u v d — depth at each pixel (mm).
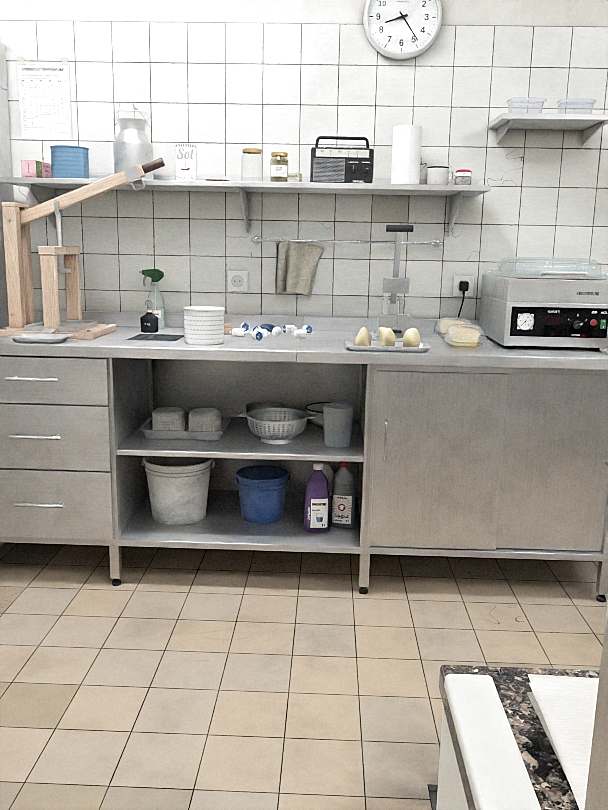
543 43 2894
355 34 2910
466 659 2316
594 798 295
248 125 2994
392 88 2947
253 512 2892
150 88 2978
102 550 3082
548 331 2635
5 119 2951
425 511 2664
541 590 2797
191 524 2885
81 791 1727
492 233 3048
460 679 604
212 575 2869
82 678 2175
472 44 2903
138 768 1806
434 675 2225
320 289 3118
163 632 2441
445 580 2866
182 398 3221
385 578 2873
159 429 2870
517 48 2901
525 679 615
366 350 2545
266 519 2899
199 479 2857
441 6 2885
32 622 2489
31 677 2175
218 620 2526
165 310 3159
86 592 2709
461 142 2979
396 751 1886
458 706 568
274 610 2603
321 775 1795
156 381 3209
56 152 2840
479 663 2295
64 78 2977
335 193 3019
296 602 2665
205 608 2608
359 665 2271
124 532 2792
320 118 2979
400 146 2837
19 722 1970
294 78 2951
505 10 2880
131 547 3118
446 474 2633
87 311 3156
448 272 3086
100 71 2971
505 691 597
